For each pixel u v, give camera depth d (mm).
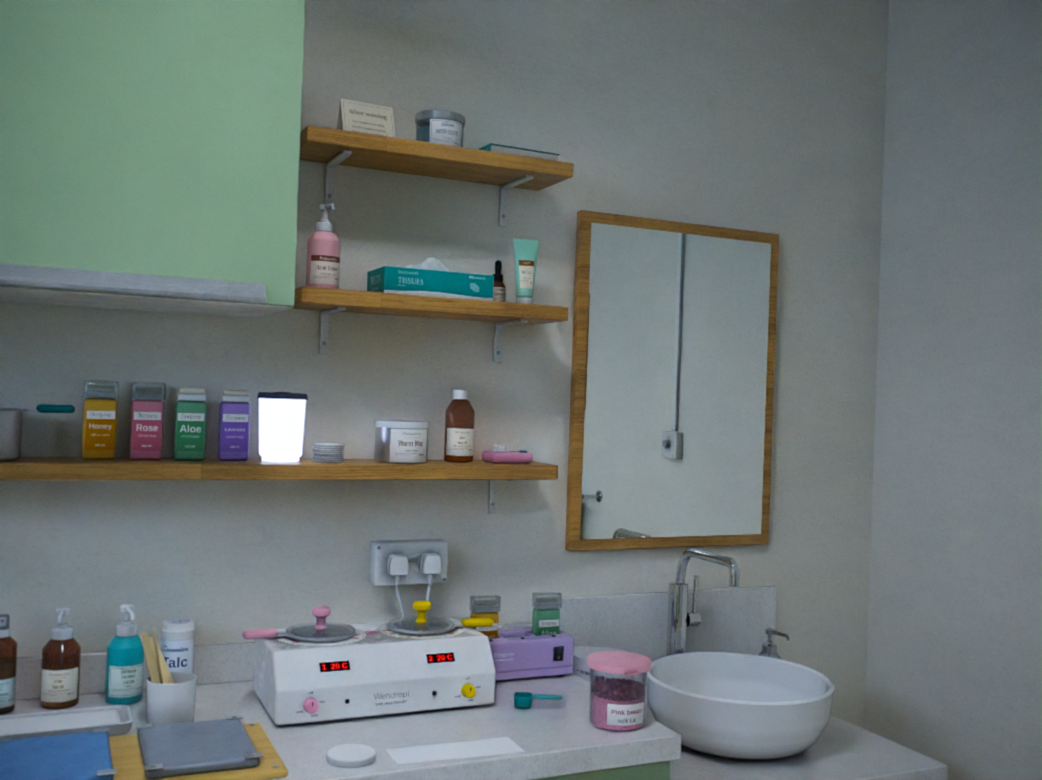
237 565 1881
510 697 1835
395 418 2005
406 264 2011
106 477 1653
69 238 1466
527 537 2127
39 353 1739
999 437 2185
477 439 2078
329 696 1648
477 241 2074
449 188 2047
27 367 1732
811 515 2440
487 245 2083
